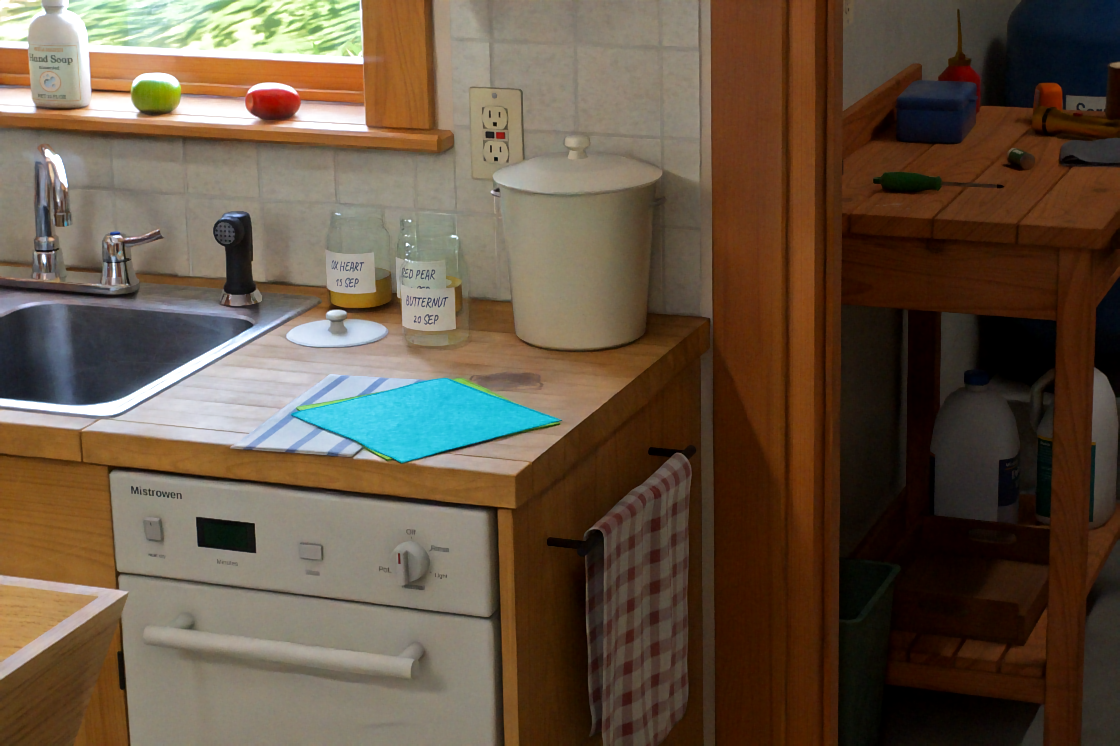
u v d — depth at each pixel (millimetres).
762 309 3223
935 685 4198
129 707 2965
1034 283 3964
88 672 1730
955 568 4523
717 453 3296
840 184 3238
